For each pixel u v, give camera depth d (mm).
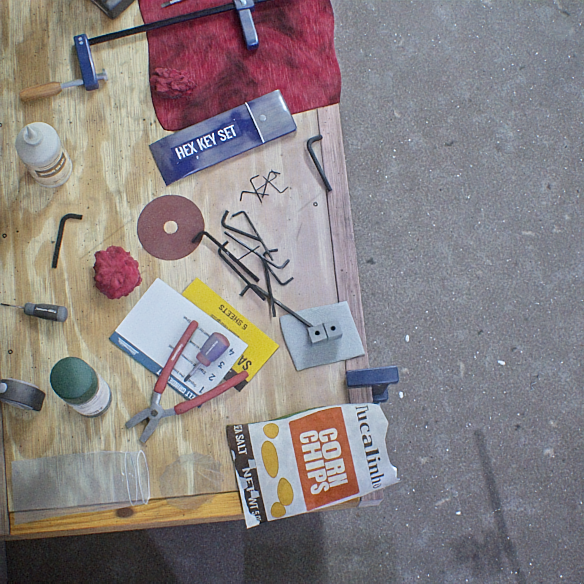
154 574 2901
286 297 2121
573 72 3181
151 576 2899
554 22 3213
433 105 3161
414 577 2897
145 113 2197
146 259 2137
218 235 2146
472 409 2986
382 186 3113
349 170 3123
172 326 2104
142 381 2089
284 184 2166
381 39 3203
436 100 3164
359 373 2067
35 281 2129
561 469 2952
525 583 2892
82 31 2234
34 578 2899
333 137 2186
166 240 2143
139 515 2042
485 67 3184
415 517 2928
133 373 2092
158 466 2057
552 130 3145
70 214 2147
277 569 2902
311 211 2155
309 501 2000
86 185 2167
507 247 3076
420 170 3122
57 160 2071
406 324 3033
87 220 2153
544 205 3100
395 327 3032
